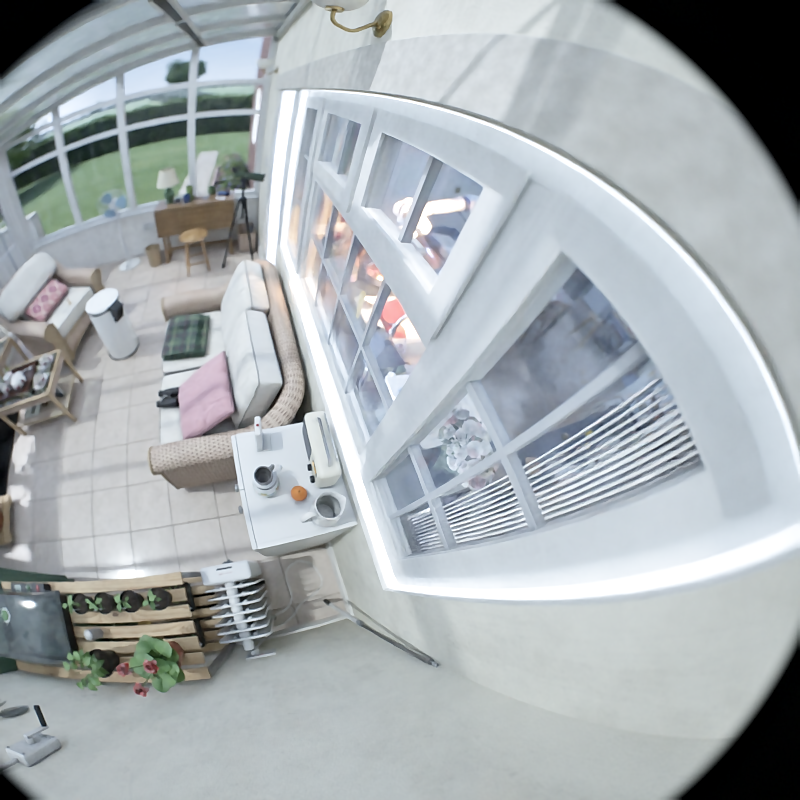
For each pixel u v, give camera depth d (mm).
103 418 1795
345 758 295
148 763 213
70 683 488
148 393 1994
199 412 1383
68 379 1702
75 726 238
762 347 56
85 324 1928
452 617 528
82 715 306
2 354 1219
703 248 80
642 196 109
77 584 738
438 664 592
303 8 450
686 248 98
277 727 430
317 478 997
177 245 2924
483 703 359
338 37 380
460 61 174
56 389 1542
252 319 1415
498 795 125
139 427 1853
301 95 863
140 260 2716
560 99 116
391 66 284
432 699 441
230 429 1580
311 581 1679
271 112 1566
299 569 1699
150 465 1258
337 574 1642
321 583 1680
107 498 1554
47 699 298
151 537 1541
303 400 1674
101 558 1357
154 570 1449
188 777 206
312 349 1368
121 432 1794
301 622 1537
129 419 1857
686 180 64
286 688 664
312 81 628
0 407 1150
